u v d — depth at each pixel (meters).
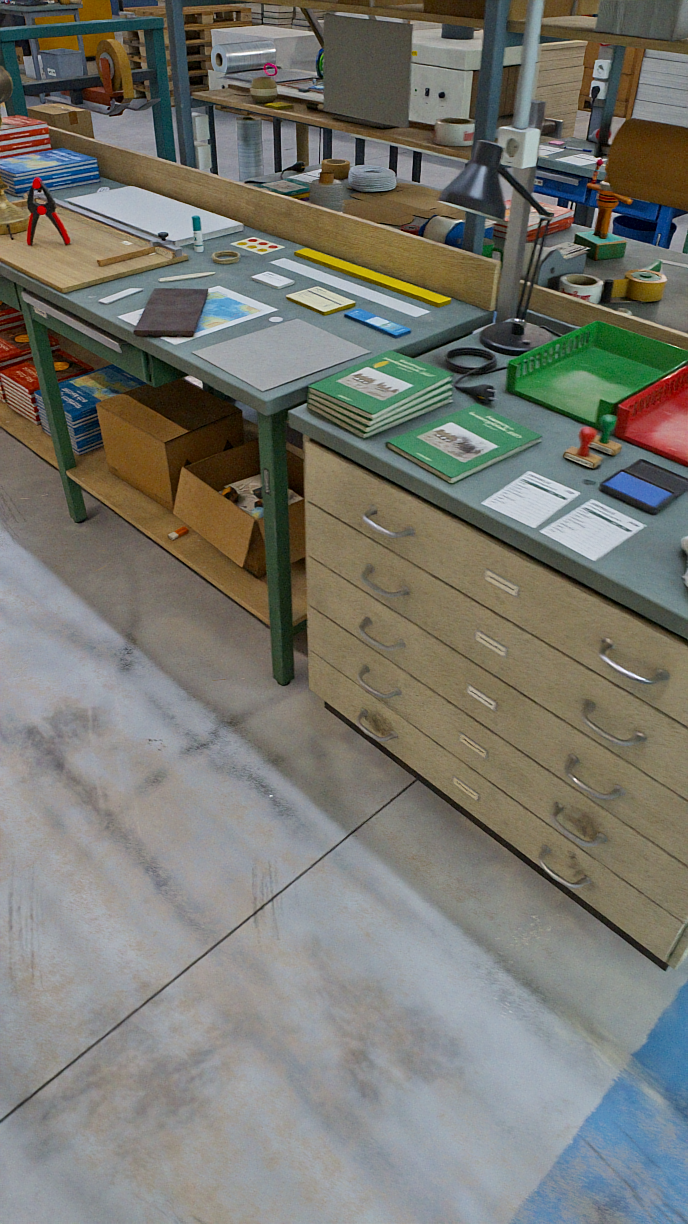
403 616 1.734
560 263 2.186
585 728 1.484
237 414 2.588
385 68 2.117
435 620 1.656
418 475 1.490
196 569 2.392
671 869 1.486
